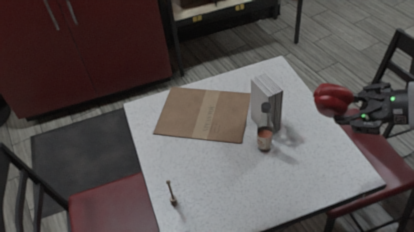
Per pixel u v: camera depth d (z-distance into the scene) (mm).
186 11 2255
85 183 2004
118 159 2090
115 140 2184
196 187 1043
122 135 2205
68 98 2250
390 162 1356
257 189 1021
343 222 1728
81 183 2006
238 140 1134
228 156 1103
